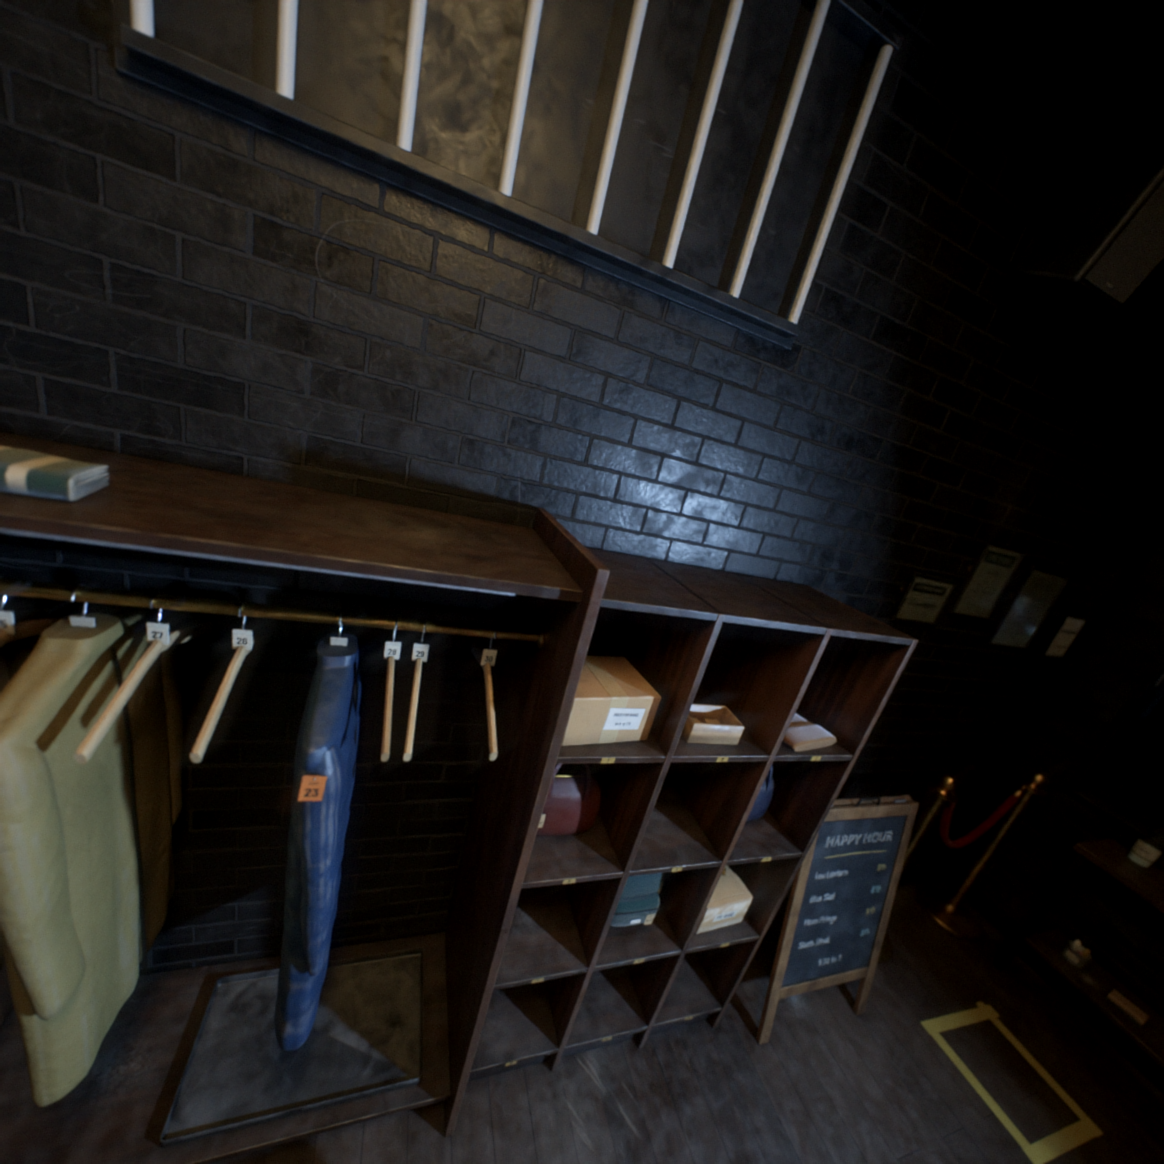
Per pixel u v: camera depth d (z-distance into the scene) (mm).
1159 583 2198
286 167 858
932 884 2784
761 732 1299
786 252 1175
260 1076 1271
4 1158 1054
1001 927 2575
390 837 1500
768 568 1555
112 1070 1216
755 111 1040
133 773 903
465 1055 1230
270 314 929
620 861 1281
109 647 807
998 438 1648
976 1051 1935
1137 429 1857
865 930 1881
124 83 765
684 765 1606
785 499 1471
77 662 739
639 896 1499
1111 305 1250
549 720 937
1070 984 2302
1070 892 2347
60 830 726
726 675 1463
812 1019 1891
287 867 920
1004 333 1486
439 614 1269
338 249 923
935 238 1295
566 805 1287
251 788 1294
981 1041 1979
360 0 801
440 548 879
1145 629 2222
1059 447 1760
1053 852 2423
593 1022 1589
